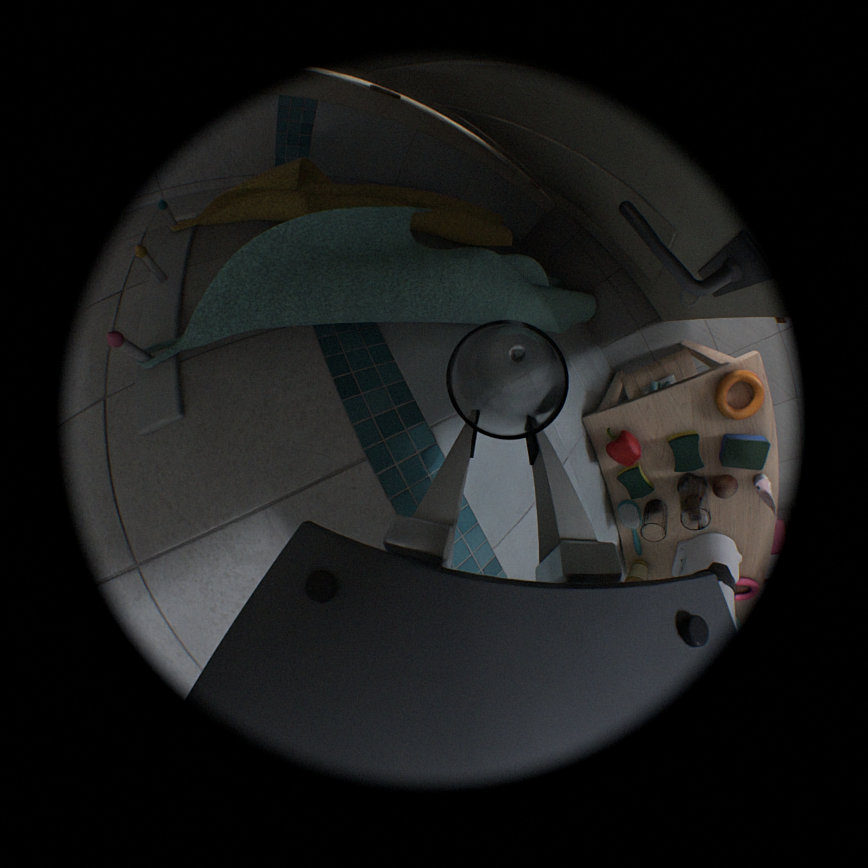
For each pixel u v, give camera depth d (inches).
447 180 18.68
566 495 2.46
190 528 4.40
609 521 17.27
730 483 6.54
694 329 18.20
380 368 10.19
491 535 10.19
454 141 12.76
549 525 2.33
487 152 14.81
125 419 3.66
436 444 10.35
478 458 11.29
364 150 11.57
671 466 11.87
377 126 9.31
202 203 6.68
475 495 10.50
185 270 5.81
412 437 9.89
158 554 3.33
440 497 2.65
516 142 8.45
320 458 7.73
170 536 3.83
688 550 9.78
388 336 11.00
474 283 9.84
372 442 8.94
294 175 7.30
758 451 4.72
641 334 26.66
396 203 12.14
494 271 10.08
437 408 11.02
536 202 25.42
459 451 3.49
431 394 11.11
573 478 15.36
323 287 6.53
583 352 26.71
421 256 8.26
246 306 5.35
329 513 7.24
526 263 11.80
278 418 7.34
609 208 8.45
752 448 5.15
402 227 7.99
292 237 5.02
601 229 15.55
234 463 6.02
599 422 17.20
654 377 22.48
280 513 6.37
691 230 2.85
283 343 8.20
